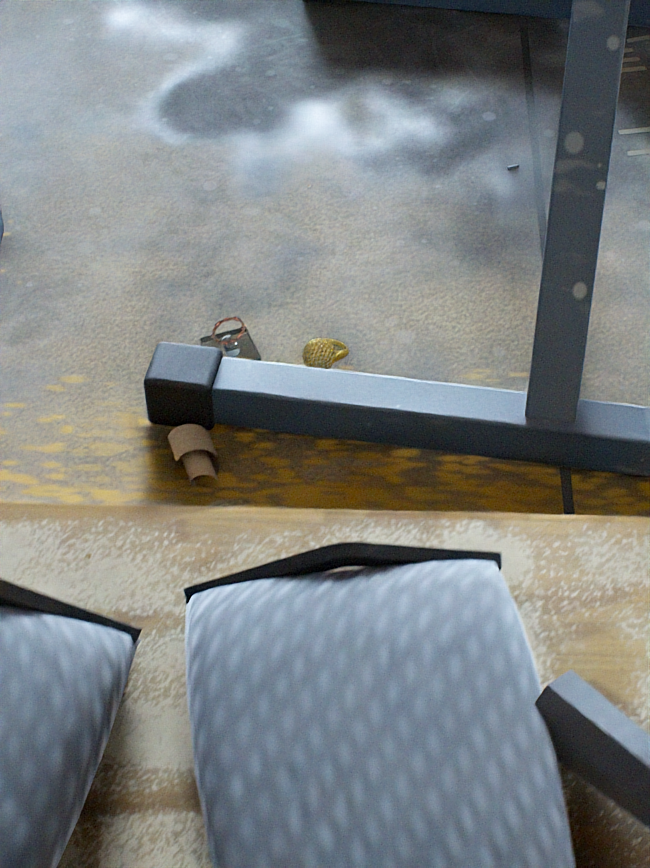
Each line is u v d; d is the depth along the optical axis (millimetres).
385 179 950
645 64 1034
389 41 1055
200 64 1038
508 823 398
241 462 791
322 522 498
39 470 788
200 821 425
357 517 500
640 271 889
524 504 769
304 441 800
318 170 957
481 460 790
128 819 425
